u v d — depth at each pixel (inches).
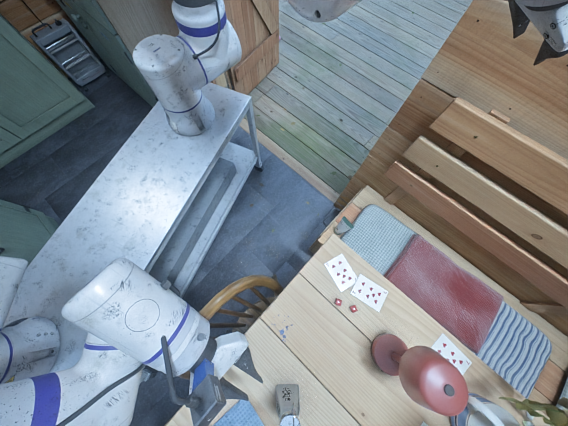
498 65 17.80
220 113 37.12
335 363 21.90
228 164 48.57
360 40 79.26
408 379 15.68
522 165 20.25
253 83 69.73
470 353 22.11
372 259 35.23
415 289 32.59
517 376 30.16
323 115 68.45
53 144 65.54
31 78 55.22
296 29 81.41
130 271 12.77
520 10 12.72
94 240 30.17
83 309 11.03
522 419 20.37
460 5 85.29
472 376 21.48
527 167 20.09
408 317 23.21
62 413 12.04
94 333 11.67
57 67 70.39
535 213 22.55
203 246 46.68
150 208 31.64
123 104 70.33
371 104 69.78
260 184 60.83
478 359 21.94
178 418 20.55
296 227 56.80
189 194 32.32
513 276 32.29
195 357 13.53
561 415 15.58
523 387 29.76
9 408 10.80
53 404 11.92
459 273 33.66
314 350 22.28
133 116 68.75
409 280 33.02
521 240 27.37
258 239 55.84
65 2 48.55
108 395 13.90
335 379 21.47
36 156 64.23
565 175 18.57
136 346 12.13
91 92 72.04
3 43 48.55
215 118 36.79
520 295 33.99
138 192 32.47
